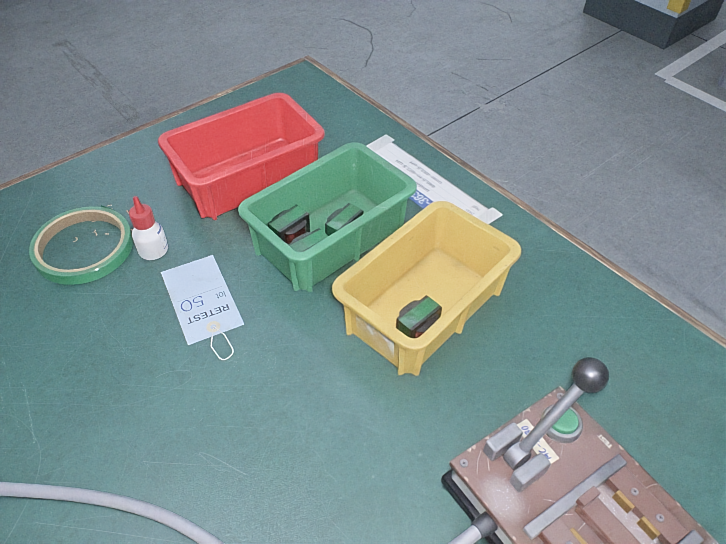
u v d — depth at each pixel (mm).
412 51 2274
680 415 495
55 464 466
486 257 567
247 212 563
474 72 2187
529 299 571
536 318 557
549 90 2118
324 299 569
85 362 524
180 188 665
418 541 431
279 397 503
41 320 551
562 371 521
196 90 2102
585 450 433
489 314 559
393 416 493
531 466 409
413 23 2407
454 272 589
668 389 511
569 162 1871
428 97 2085
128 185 668
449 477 446
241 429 485
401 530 436
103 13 2440
